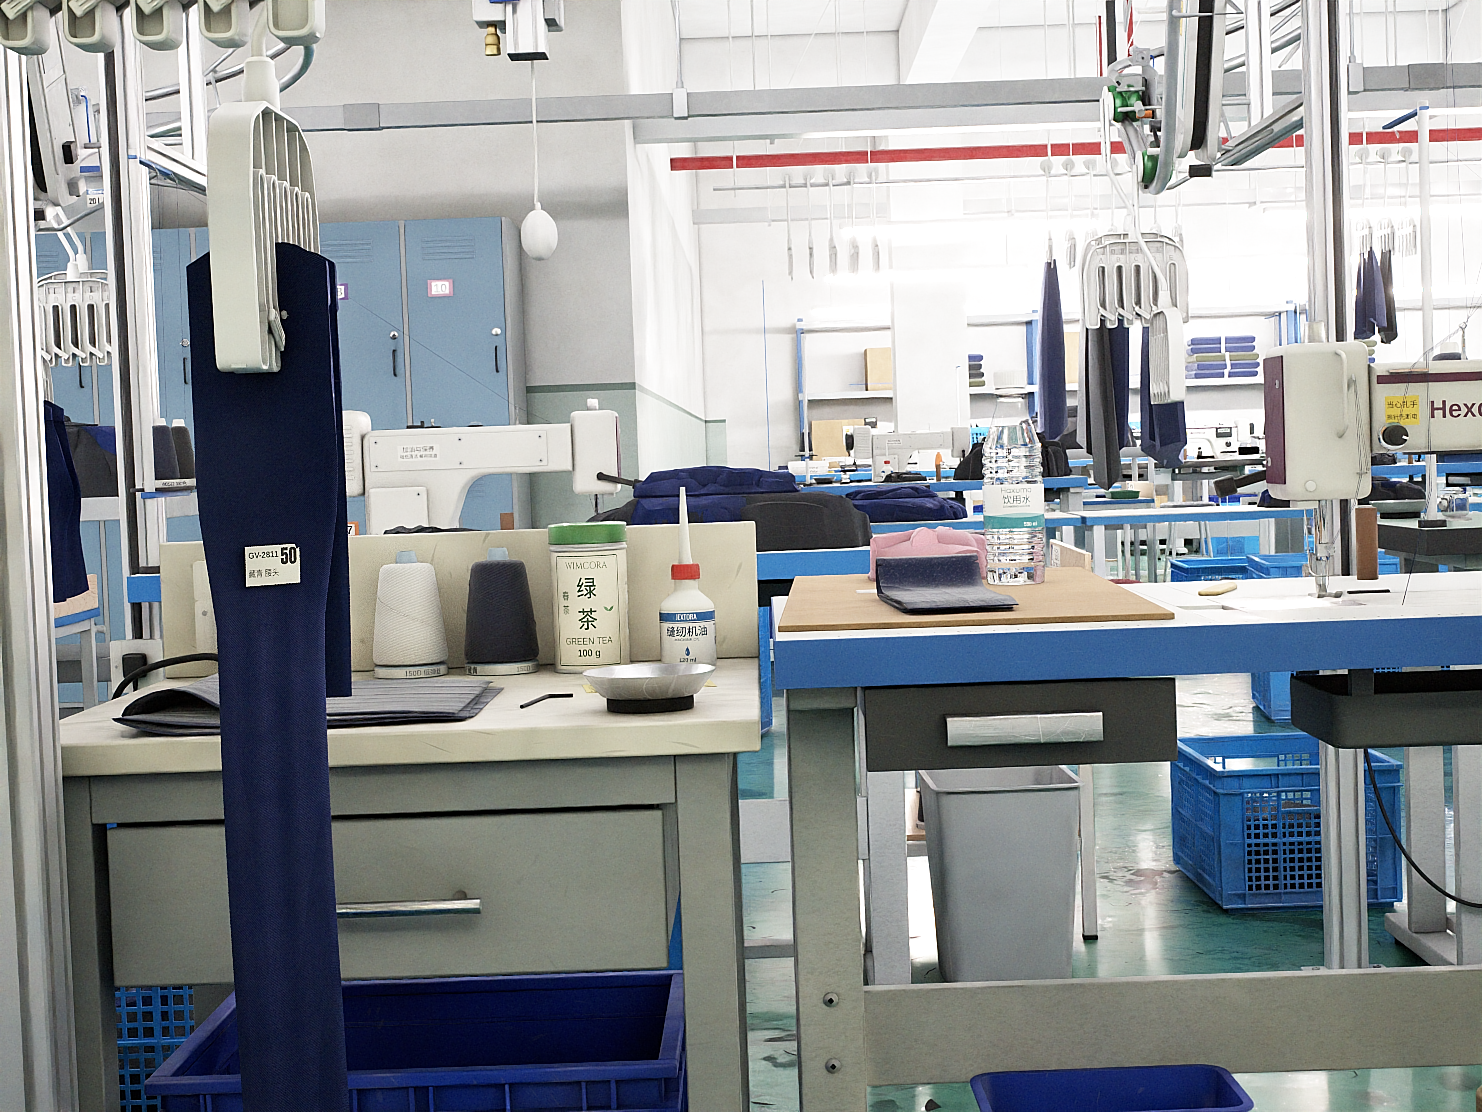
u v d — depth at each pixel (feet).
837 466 60.429
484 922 5.486
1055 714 5.999
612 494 12.420
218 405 4.418
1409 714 6.410
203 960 5.495
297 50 27.783
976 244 61.763
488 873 5.481
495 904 5.484
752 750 5.376
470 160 27.832
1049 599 6.926
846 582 8.187
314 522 4.485
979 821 11.809
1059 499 31.439
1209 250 61.731
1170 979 7.480
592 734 5.375
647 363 31.146
